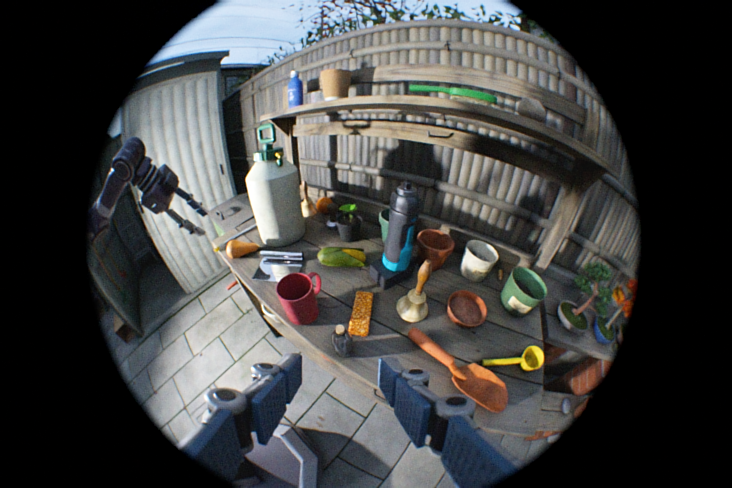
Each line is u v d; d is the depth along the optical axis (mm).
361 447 573
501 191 596
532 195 518
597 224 343
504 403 201
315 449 488
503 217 636
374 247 639
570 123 279
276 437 442
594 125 140
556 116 314
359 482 380
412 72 391
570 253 477
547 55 184
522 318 371
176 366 700
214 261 1478
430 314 419
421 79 392
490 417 190
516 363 273
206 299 1288
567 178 279
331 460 494
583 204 372
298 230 644
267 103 1023
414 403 54
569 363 560
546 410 309
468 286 488
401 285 502
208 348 925
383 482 378
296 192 583
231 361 899
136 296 989
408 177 793
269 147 493
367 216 772
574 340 280
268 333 1147
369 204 736
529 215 548
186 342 896
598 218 334
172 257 1058
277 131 1122
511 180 554
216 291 1385
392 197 401
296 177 567
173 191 247
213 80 802
